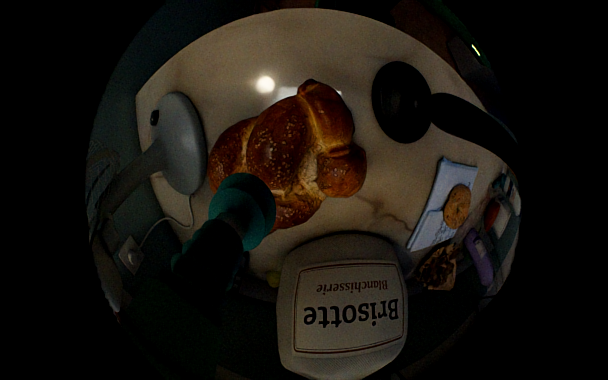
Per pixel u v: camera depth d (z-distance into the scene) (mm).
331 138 116
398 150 159
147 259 202
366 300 134
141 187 205
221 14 258
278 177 117
